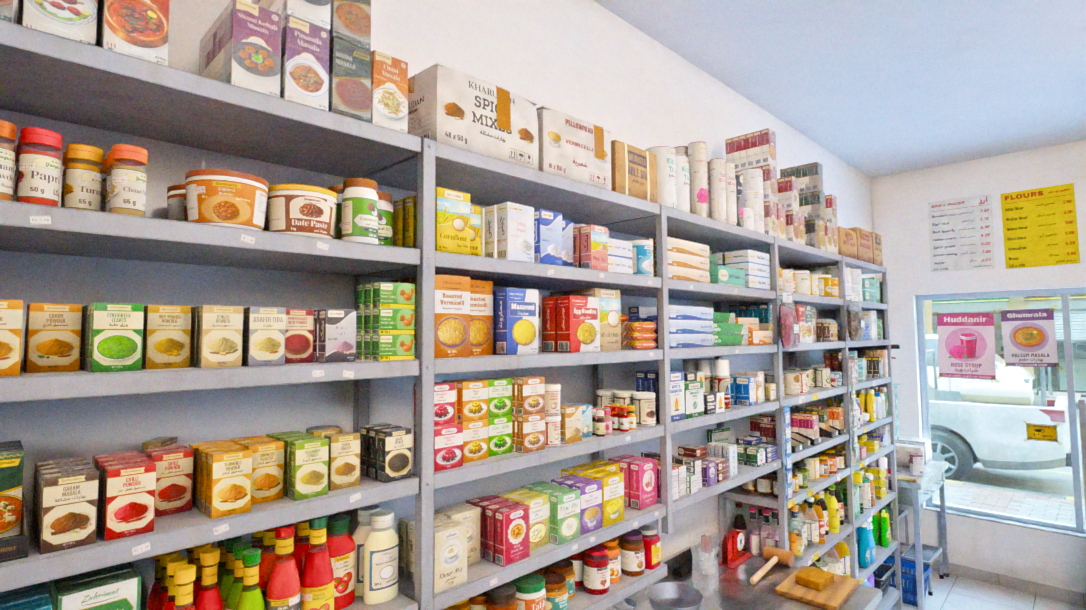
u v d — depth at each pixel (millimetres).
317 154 1262
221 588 1045
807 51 2646
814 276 2955
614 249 1785
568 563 1647
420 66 1641
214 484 946
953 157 4275
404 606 1178
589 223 2071
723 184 2286
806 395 2759
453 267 1301
